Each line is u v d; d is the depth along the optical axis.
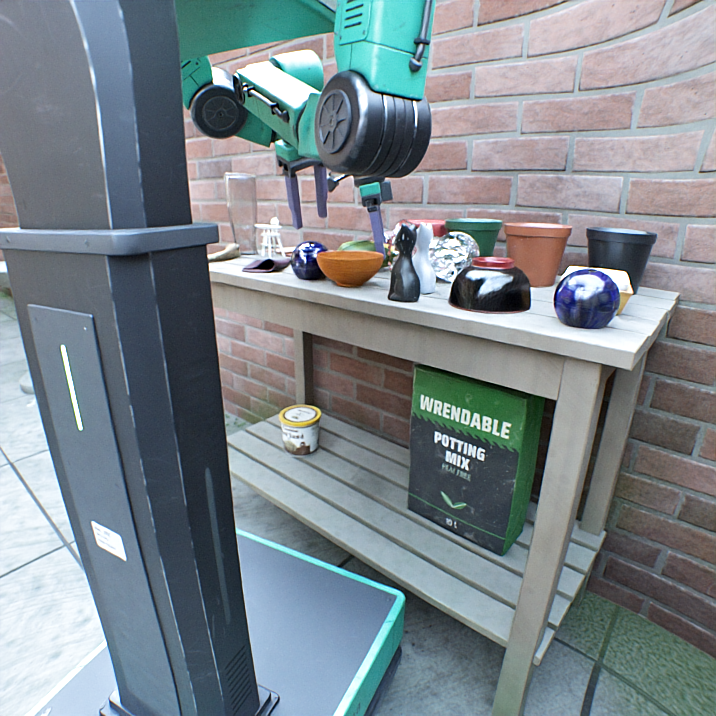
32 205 0.369
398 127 0.404
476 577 0.868
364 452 1.291
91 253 0.327
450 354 0.666
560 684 0.867
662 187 0.788
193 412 0.398
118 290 0.333
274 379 1.728
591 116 0.834
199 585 0.441
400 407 1.346
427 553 0.929
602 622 0.996
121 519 0.423
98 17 0.290
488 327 0.586
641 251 0.725
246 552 0.892
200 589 0.443
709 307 0.790
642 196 0.814
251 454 1.280
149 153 0.331
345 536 0.975
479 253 0.926
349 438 1.364
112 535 0.442
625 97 0.789
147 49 0.311
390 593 0.800
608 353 0.498
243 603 0.516
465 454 0.904
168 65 0.329
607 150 0.832
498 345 0.613
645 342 0.530
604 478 0.927
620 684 0.873
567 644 0.950
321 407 1.590
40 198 0.361
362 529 0.996
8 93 0.338
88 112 0.309
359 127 0.388
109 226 0.333
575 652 0.930
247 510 1.389
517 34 0.877
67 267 0.348
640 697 0.859
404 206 1.164
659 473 0.916
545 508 0.618
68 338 0.372
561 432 0.576
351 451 1.295
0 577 1.115
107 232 0.315
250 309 0.964
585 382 0.541
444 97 1.018
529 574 0.661
